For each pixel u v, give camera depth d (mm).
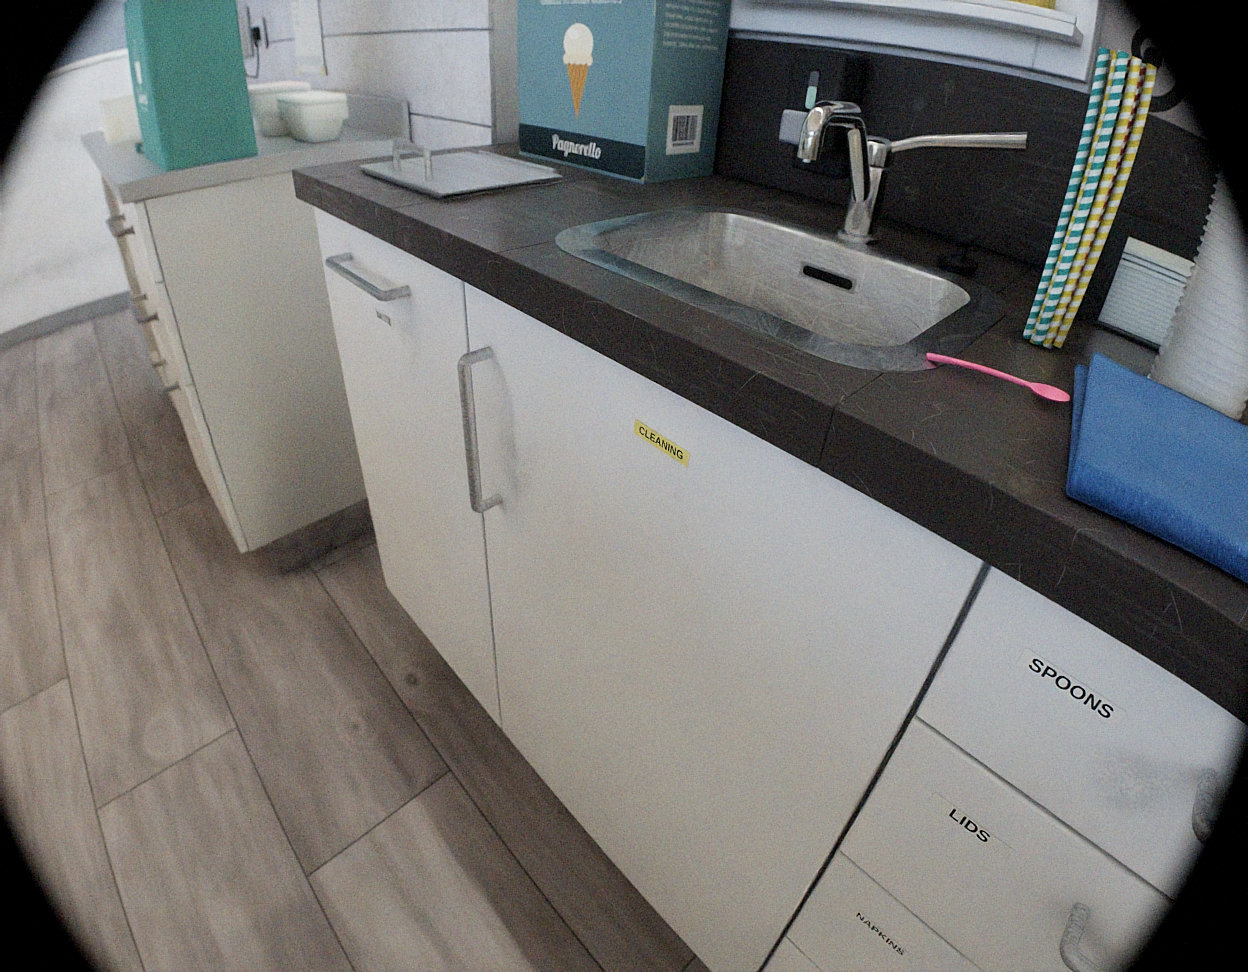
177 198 996
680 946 912
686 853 709
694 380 409
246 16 1748
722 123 885
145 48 862
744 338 407
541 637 799
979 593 335
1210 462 294
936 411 341
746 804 580
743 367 375
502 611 868
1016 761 347
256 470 1325
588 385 537
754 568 463
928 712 387
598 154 857
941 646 365
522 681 905
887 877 466
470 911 935
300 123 1173
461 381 628
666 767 671
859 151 569
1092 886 328
